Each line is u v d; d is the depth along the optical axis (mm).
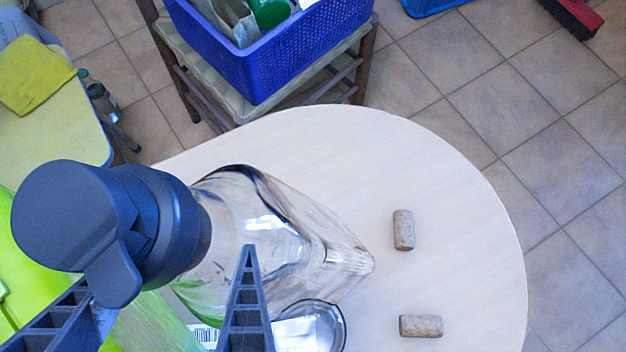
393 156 616
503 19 1671
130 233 135
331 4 917
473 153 1473
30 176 131
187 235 151
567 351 1253
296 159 615
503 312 541
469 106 1537
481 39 1638
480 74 1585
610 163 1458
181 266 154
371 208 589
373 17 1096
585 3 1595
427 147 621
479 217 584
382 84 1570
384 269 560
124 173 153
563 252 1353
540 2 1689
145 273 145
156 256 145
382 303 545
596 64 1597
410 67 1595
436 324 514
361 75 1273
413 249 569
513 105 1538
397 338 530
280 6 838
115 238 130
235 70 917
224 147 621
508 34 1646
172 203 148
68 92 972
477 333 532
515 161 1462
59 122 946
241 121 993
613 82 1570
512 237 574
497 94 1554
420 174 606
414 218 584
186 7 851
